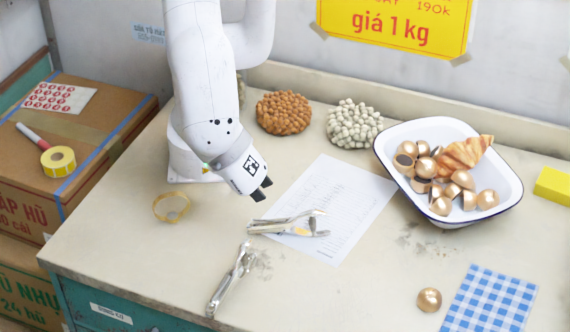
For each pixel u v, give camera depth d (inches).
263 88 62.01
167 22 38.70
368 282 45.87
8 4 62.57
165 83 67.09
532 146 55.13
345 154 55.39
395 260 47.23
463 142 51.70
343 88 58.81
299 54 59.35
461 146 51.11
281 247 48.27
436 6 51.87
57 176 56.10
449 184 50.53
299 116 57.01
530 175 53.30
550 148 54.58
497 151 55.46
